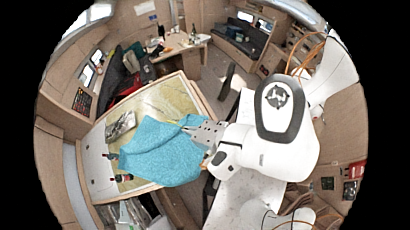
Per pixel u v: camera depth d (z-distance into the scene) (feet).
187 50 3.278
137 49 3.914
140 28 3.588
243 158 0.521
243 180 1.538
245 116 1.874
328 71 0.175
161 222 1.548
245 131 0.546
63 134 0.888
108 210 1.164
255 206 1.181
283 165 0.344
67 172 0.806
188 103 1.755
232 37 5.106
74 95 0.992
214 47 6.884
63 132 0.816
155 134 1.578
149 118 1.676
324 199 1.103
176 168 1.421
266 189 1.457
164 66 6.169
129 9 1.644
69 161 1.016
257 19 3.426
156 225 1.365
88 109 1.561
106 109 1.700
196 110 1.711
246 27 4.333
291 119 0.292
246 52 4.655
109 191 1.280
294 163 0.305
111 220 1.159
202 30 5.777
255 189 1.475
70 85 0.780
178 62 4.861
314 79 0.333
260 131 0.423
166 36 3.919
